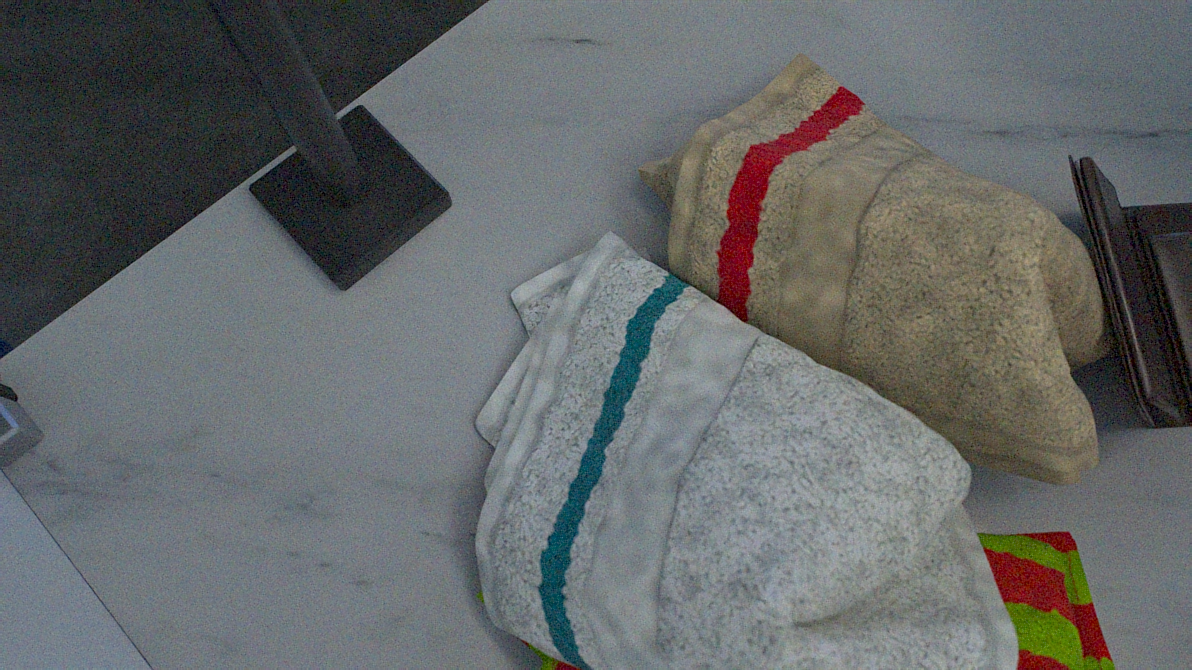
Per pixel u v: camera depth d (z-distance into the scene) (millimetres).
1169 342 360
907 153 338
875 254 289
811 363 296
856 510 259
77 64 1373
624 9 408
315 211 358
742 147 321
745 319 328
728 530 250
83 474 334
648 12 408
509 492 309
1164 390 315
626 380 313
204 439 339
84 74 1368
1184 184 386
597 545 275
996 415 293
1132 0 416
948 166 327
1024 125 393
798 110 367
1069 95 399
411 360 351
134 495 332
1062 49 407
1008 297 269
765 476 260
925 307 284
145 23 1400
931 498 270
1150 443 349
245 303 357
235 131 1344
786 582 235
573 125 388
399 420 344
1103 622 327
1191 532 338
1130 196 383
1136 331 307
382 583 324
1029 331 271
